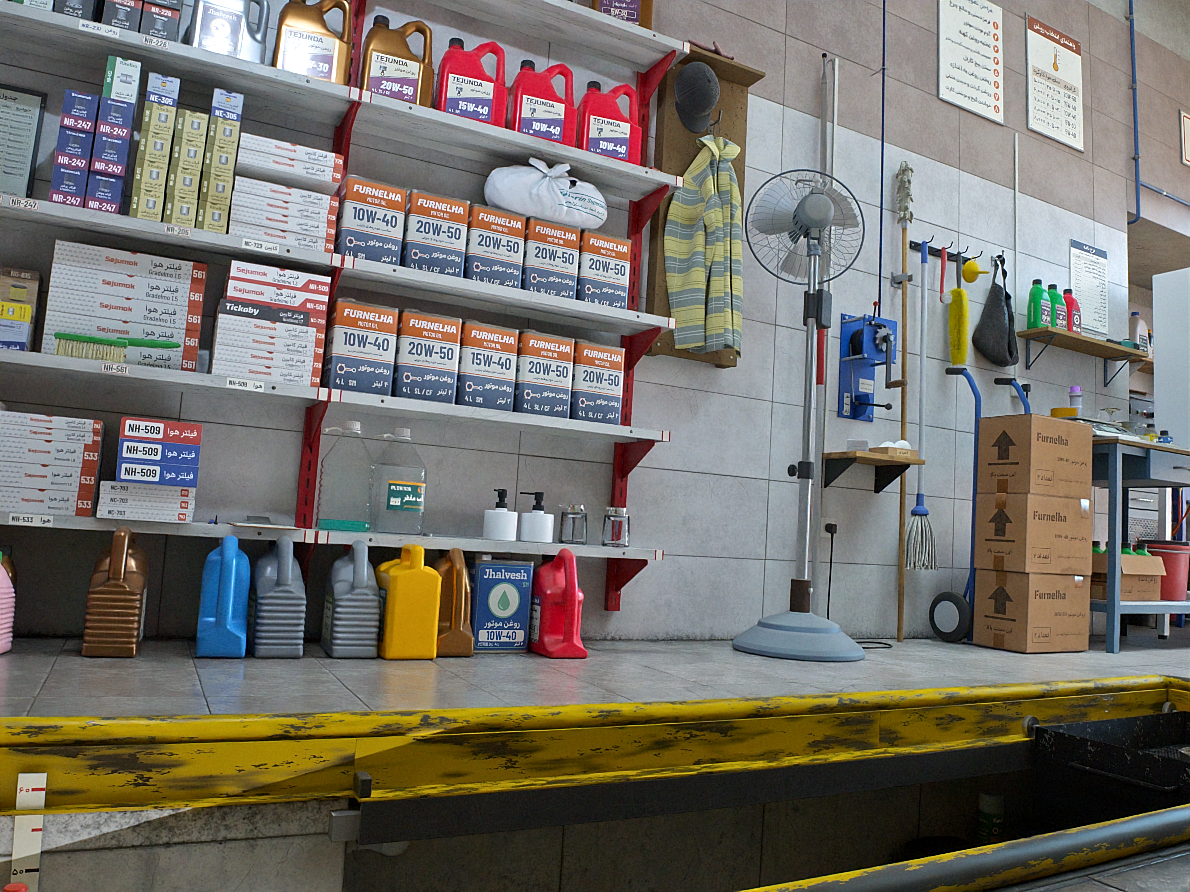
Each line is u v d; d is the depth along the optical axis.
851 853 2.240
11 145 2.169
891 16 3.681
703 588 3.066
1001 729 2.074
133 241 2.274
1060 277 4.104
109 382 2.230
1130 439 3.421
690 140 3.066
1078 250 4.177
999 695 2.088
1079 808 1.933
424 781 1.430
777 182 3.188
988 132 3.926
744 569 3.151
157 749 1.252
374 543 2.323
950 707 1.997
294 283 2.270
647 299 3.013
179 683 1.724
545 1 2.653
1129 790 1.837
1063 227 4.141
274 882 1.304
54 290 2.082
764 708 1.764
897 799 2.323
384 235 2.471
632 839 1.950
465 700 1.773
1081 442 3.374
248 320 2.213
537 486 2.800
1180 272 4.106
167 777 1.255
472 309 2.733
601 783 1.527
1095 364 4.191
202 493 2.345
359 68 2.522
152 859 1.229
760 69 3.325
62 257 2.095
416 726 1.438
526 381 2.624
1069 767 1.921
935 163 3.745
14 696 1.490
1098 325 4.214
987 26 3.965
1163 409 4.123
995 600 3.293
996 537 3.308
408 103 2.434
